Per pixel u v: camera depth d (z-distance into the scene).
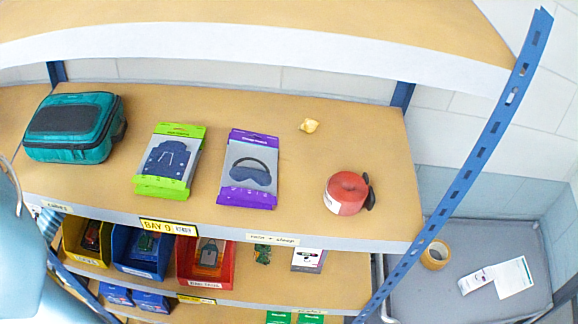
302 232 0.675
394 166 0.804
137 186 0.672
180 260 0.967
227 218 0.678
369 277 1.052
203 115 0.853
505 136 1.007
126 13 0.378
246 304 0.980
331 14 0.401
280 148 0.806
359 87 0.922
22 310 0.243
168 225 0.669
